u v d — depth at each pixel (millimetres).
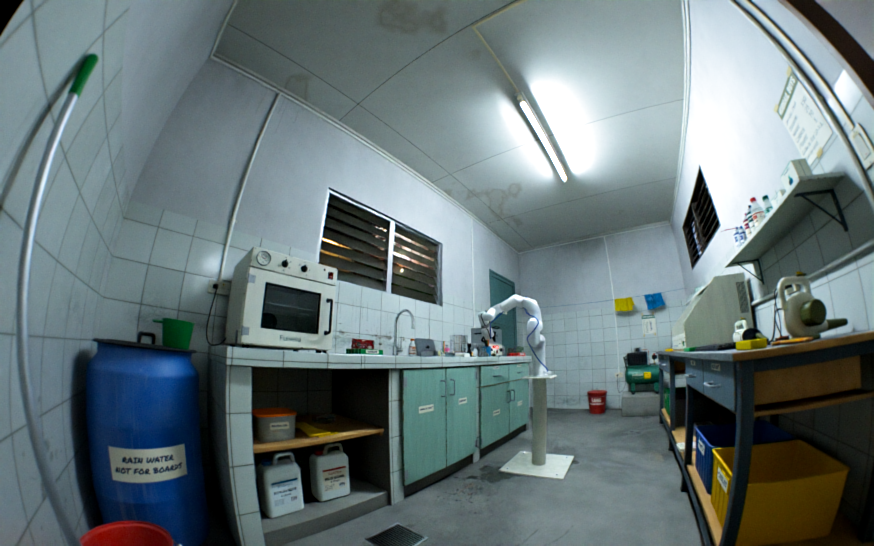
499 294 4024
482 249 3724
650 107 1614
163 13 295
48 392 259
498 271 4056
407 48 1350
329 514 997
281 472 953
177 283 1022
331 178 1885
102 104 277
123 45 227
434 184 2934
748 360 487
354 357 1219
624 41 1138
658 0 797
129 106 428
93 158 345
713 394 709
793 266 715
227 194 1258
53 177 200
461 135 2190
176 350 722
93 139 307
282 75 1396
